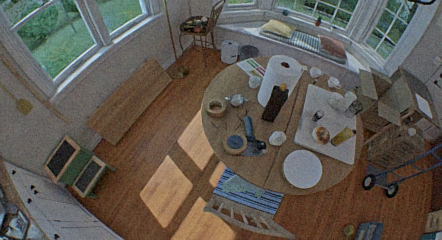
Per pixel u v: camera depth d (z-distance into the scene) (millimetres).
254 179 767
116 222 1205
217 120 954
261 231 534
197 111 1892
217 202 967
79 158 1189
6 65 568
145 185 1430
